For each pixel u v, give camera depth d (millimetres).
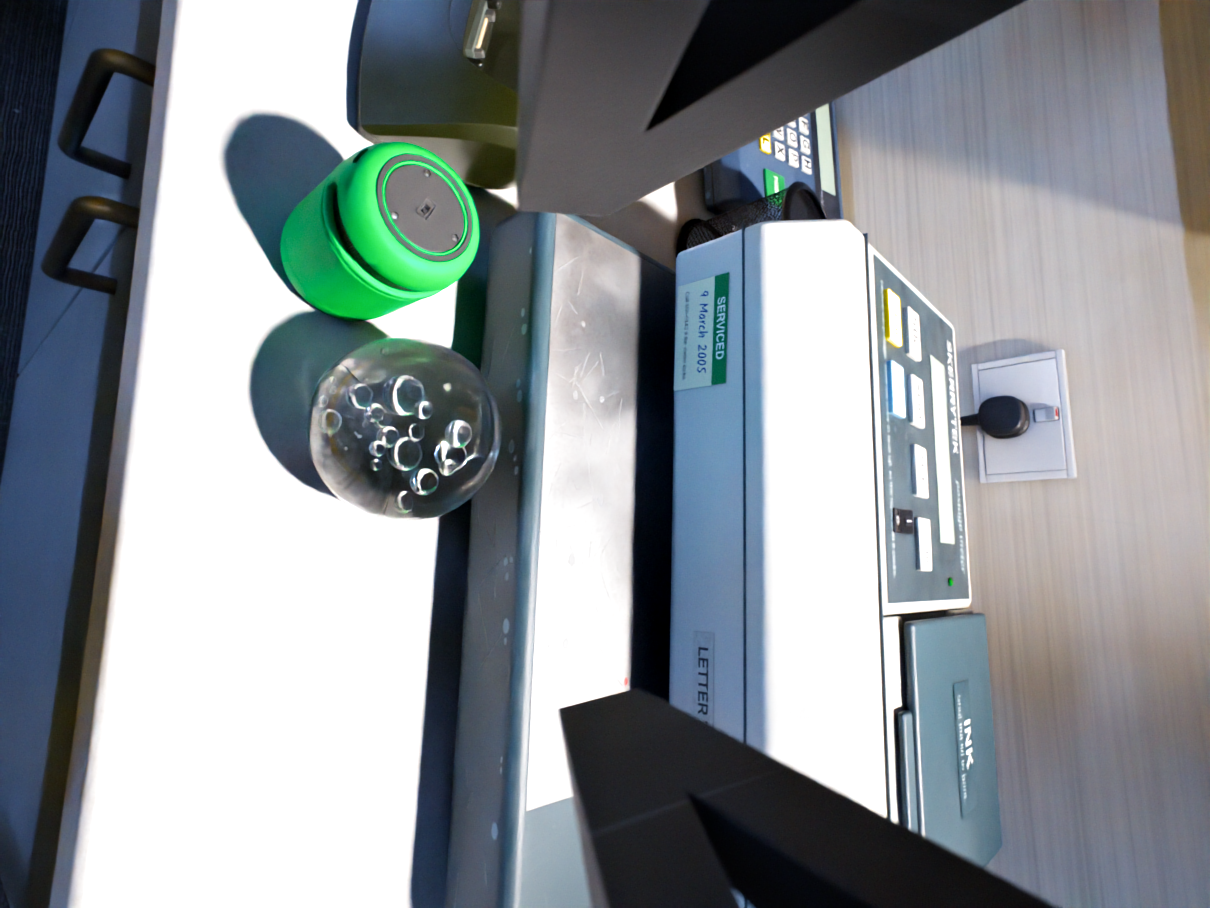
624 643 336
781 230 335
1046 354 573
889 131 703
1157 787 501
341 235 243
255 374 269
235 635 254
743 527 317
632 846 53
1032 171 605
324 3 307
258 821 254
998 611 583
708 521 332
